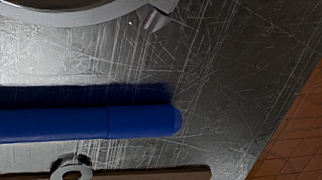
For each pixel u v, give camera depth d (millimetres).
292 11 241
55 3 161
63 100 244
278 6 236
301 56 272
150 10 179
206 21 230
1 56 211
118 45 226
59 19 170
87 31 214
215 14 228
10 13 163
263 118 311
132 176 315
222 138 316
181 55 243
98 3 165
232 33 241
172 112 261
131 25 219
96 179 305
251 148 337
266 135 329
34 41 210
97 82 241
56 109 241
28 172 284
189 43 238
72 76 233
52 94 239
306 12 245
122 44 226
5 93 229
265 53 261
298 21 249
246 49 254
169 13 181
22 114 232
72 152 281
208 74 261
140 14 184
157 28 181
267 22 242
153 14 178
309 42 264
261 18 239
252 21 239
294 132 2217
